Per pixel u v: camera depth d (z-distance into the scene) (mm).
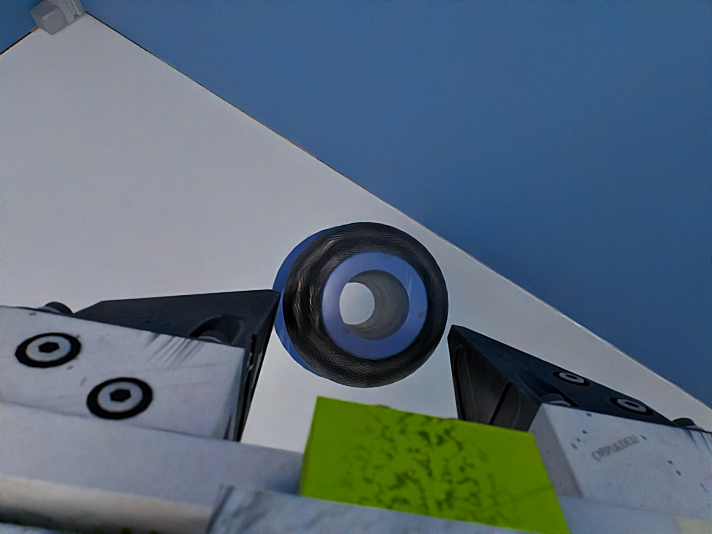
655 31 192
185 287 372
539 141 267
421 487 53
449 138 307
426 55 267
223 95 435
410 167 354
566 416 87
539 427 88
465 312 380
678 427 96
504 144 283
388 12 260
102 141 415
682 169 230
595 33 206
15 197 390
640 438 86
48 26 445
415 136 324
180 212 395
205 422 69
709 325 299
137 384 72
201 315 104
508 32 228
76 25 460
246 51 363
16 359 71
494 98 262
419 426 61
